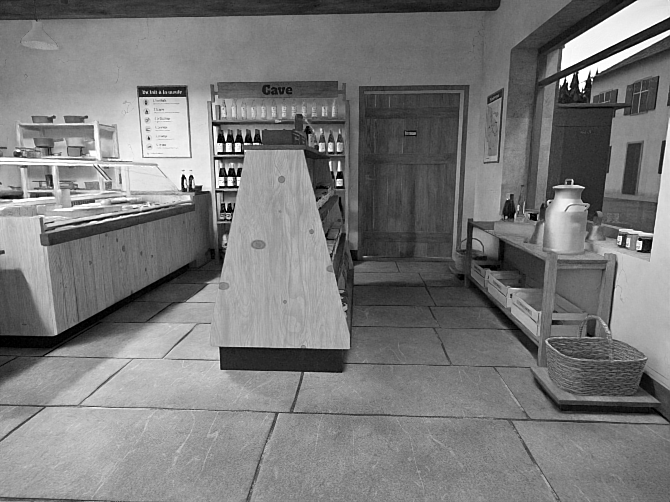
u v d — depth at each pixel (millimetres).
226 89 5129
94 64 5497
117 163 4238
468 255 4372
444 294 4180
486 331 3219
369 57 5301
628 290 2389
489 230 3685
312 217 2372
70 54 5491
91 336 3132
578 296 2924
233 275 2456
